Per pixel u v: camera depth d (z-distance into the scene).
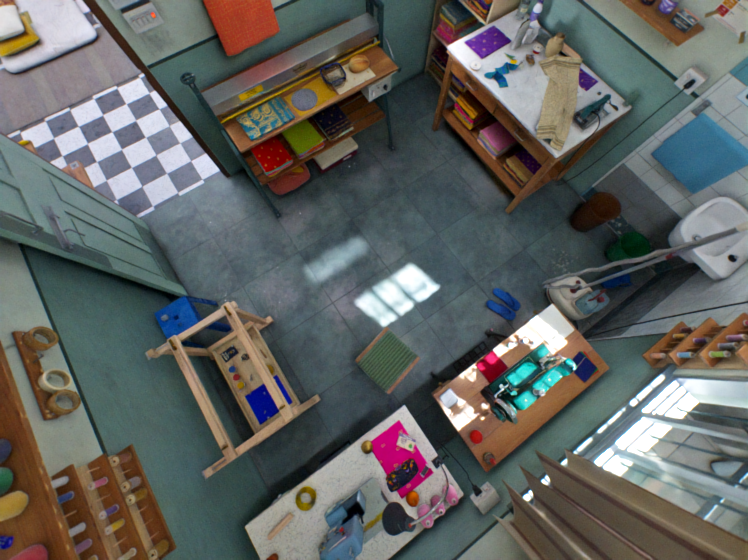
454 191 2.789
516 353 1.655
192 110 2.133
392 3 2.356
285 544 1.393
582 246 2.652
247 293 2.510
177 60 1.842
